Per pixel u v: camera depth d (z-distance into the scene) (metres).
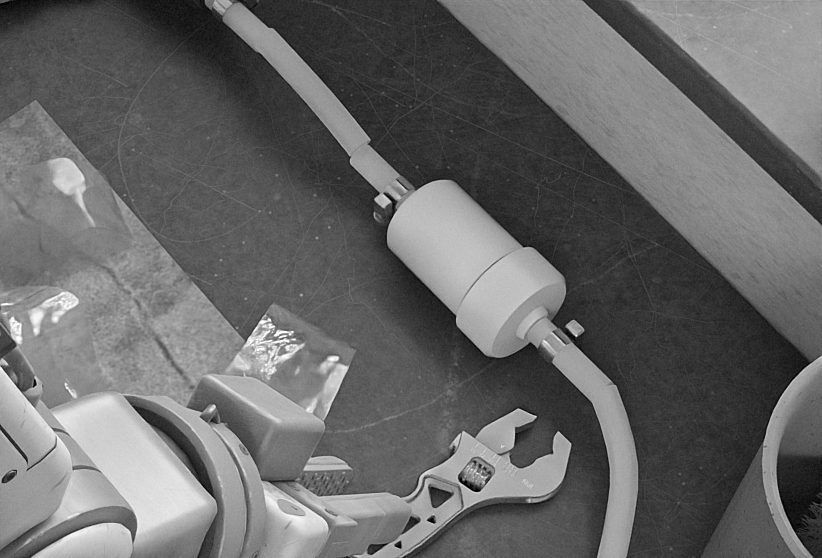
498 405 0.776
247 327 0.791
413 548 0.735
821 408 0.648
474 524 0.749
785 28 0.678
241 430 0.524
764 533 0.604
